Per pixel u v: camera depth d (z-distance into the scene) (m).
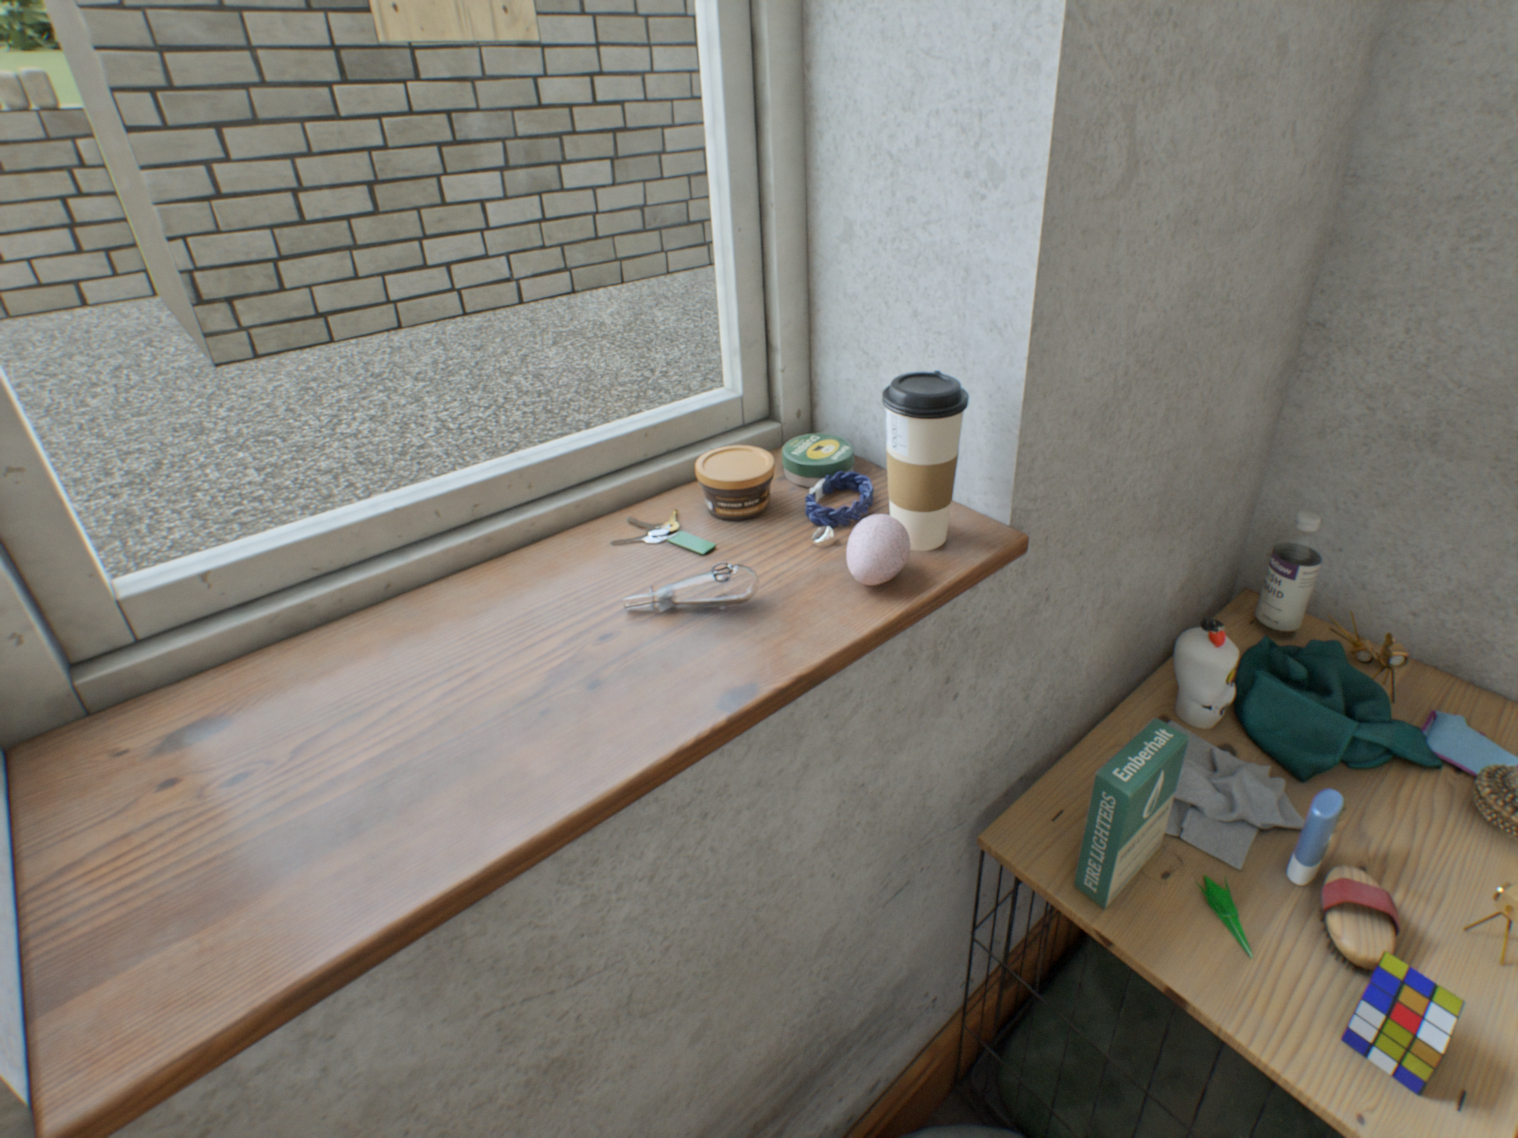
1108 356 0.917
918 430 0.772
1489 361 1.178
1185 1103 1.304
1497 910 0.977
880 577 0.763
